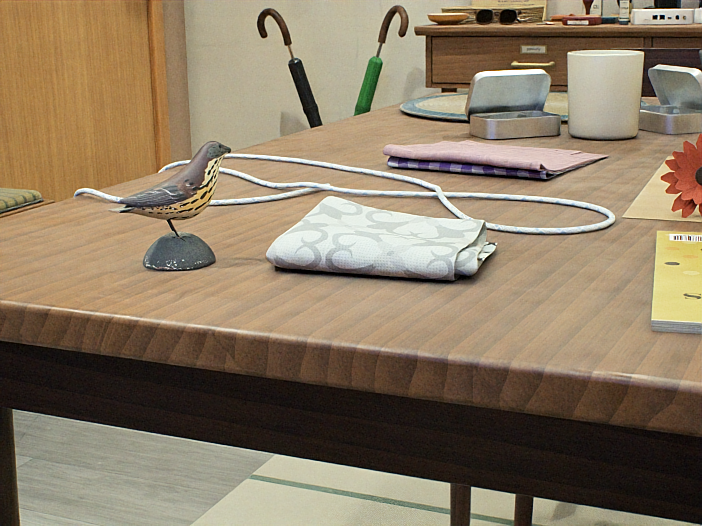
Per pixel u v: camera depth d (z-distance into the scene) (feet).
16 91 10.014
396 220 2.355
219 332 1.880
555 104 4.812
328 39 11.795
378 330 1.841
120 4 11.335
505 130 3.985
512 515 6.426
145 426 2.242
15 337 2.065
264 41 12.104
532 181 3.161
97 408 2.282
